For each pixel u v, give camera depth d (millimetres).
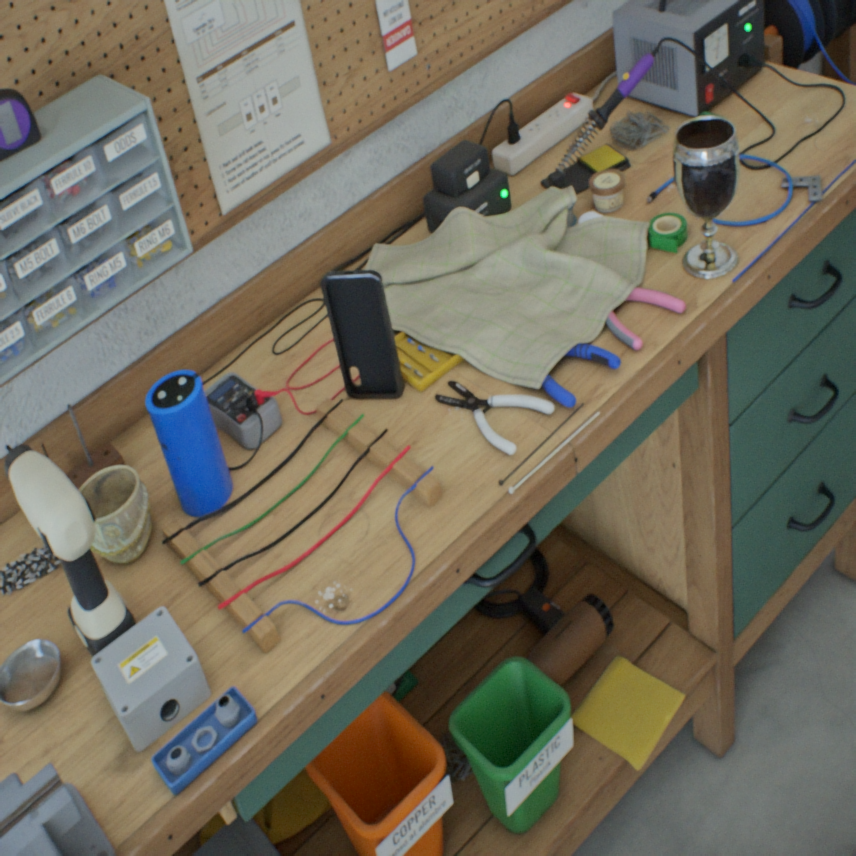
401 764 1810
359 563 1333
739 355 1686
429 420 1493
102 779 1187
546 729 1682
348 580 1317
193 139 1560
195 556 1371
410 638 1374
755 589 1962
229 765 1166
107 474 1440
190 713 1226
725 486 1778
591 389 1463
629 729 1866
